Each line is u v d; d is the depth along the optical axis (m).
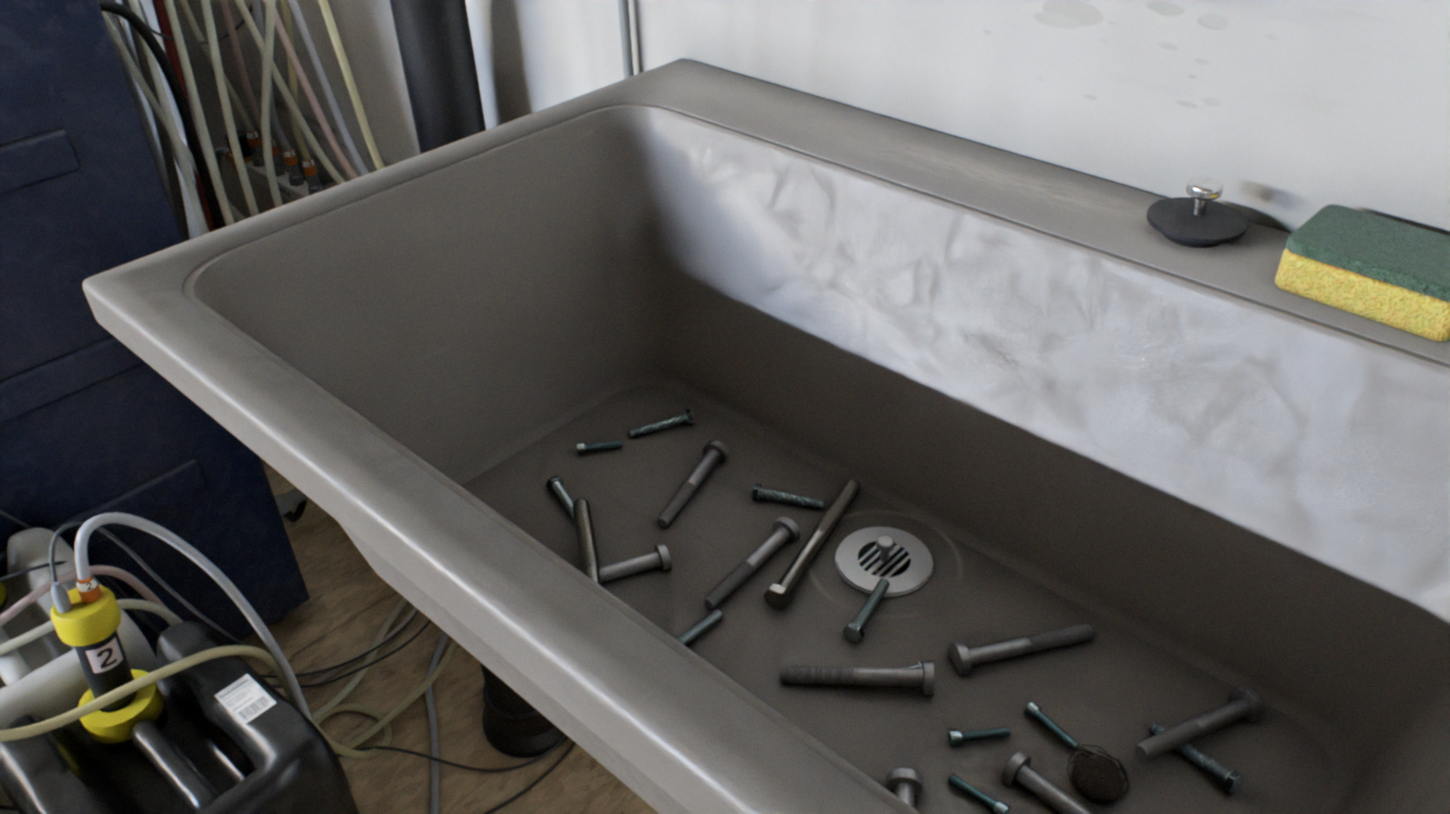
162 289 0.668
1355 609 0.631
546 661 0.430
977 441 0.775
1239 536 0.666
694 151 0.882
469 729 1.491
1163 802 0.621
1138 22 0.702
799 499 0.830
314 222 0.744
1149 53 0.706
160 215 1.265
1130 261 0.670
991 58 0.785
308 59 1.503
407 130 1.405
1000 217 0.722
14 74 1.102
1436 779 0.489
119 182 1.217
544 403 0.917
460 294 0.837
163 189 1.256
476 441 0.876
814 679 0.689
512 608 0.445
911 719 0.672
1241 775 0.621
